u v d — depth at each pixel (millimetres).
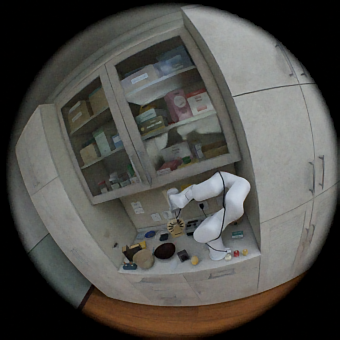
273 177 592
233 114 624
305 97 433
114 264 1015
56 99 1213
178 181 1267
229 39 427
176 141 1158
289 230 671
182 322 958
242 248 840
